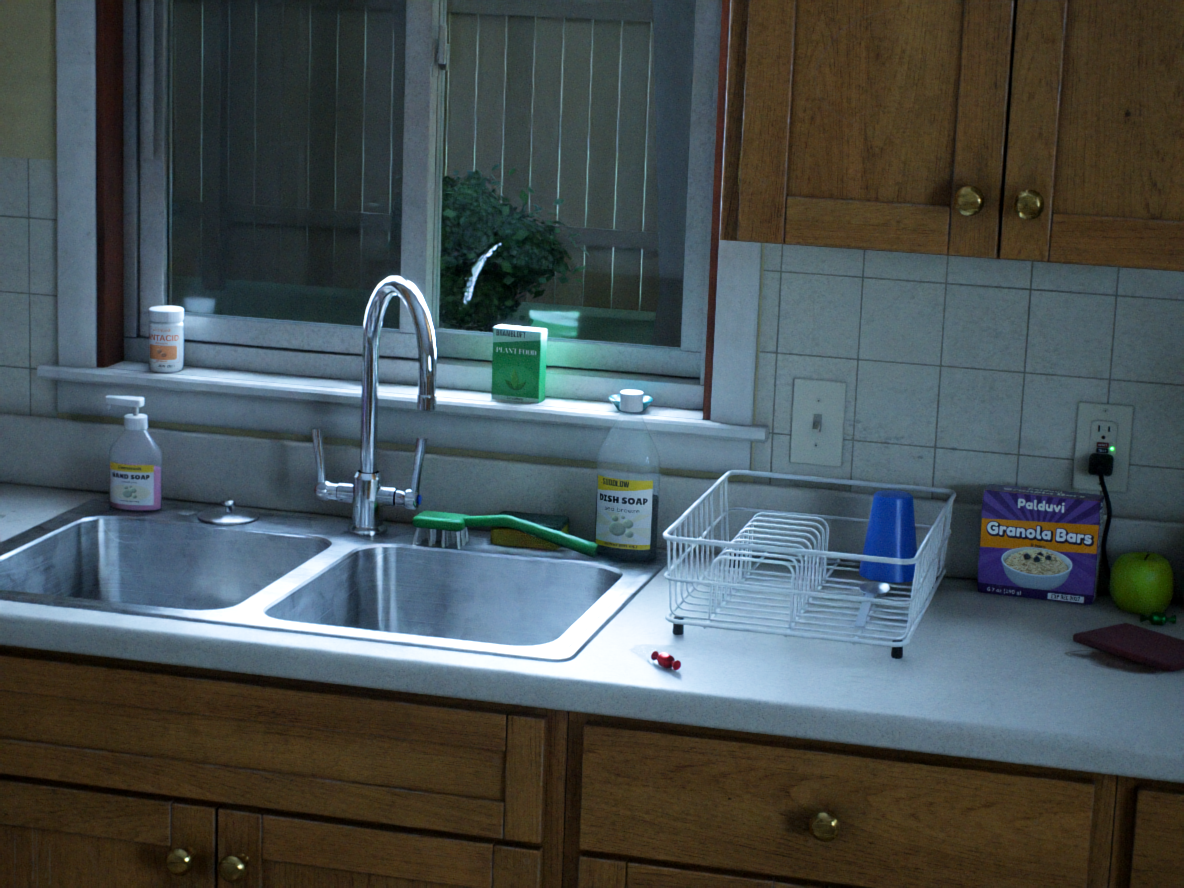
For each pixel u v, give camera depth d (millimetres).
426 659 2804
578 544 3263
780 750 2740
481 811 2845
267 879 2939
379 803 2876
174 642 2865
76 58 3447
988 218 2852
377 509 3349
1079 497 3135
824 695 2728
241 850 2933
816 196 2905
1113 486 3199
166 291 3574
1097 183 2821
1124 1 2776
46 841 3006
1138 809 2650
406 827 2894
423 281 3462
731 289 3273
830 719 2682
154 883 2979
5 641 2921
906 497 3124
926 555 2943
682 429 3307
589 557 3278
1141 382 3169
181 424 3521
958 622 3041
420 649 2842
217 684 2901
